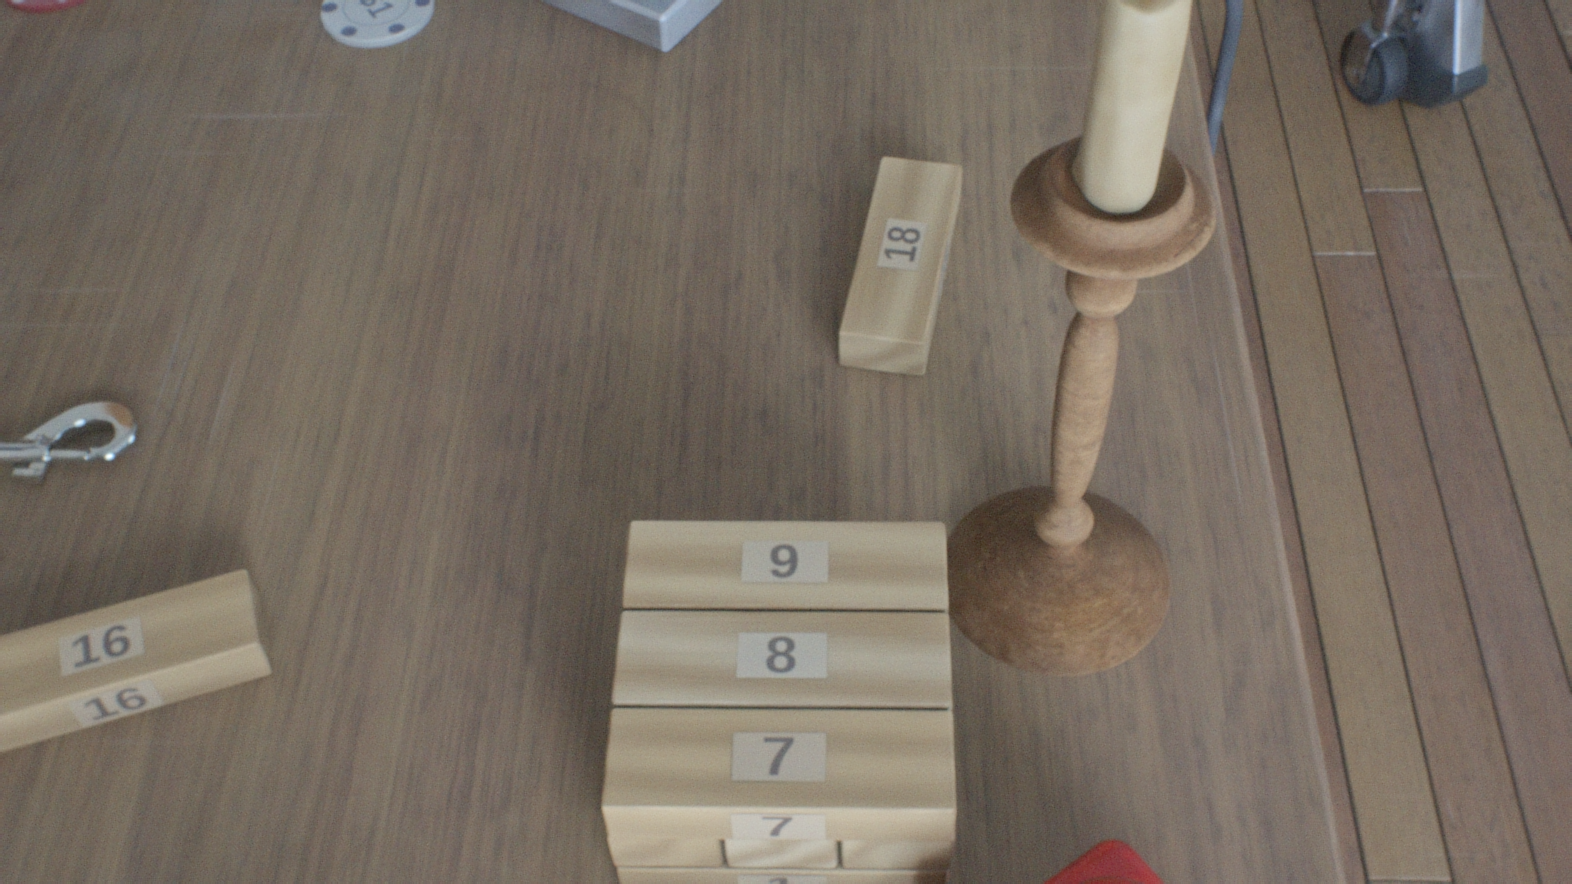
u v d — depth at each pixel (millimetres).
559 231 549
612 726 388
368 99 591
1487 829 1211
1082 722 436
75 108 593
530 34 610
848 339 501
